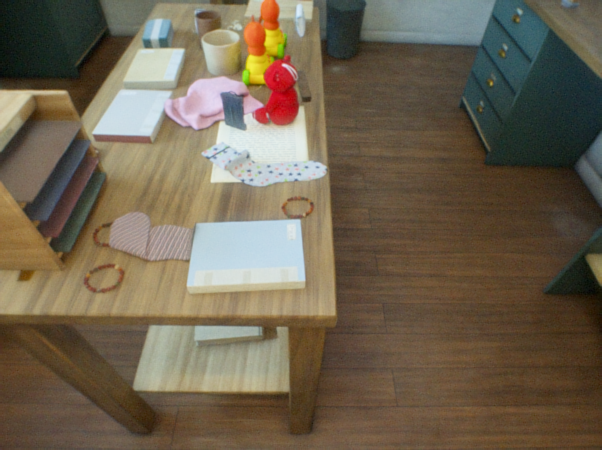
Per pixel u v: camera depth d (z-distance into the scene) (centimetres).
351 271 174.6
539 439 131.3
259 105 103.6
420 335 155.4
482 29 323.2
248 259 68.6
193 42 128.7
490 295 168.5
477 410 137.1
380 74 292.6
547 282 173.8
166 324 66.0
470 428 133.1
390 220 195.5
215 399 137.0
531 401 139.6
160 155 90.1
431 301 165.7
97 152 89.4
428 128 248.6
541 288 171.6
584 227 196.6
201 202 80.7
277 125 99.1
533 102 195.0
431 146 236.4
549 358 150.4
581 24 156.4
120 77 112.7
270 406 136.1
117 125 93.2
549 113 199.9
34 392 136.1
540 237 191.3
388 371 145.5
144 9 309.4
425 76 293.0
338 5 301.1
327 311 65.1
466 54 320.0
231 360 123.9
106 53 302.4
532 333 157.2
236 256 68.9
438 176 218.5
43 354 78.4
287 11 145.2
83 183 72.6
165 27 125.4
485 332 157.0
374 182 213.5
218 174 86.4
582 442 130.8
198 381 119.2
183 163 88.5
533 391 141.9
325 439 129.7
